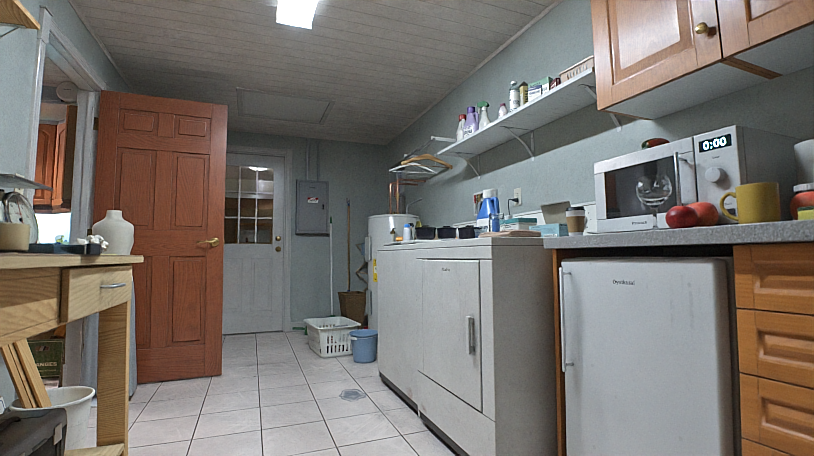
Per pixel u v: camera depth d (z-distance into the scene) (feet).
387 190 16.145
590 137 6.437
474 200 9.386
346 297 13.061
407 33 8.232
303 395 7.756
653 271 3.358
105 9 7.137
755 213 2.799
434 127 12.060
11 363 4.538
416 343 6.661
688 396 3.042
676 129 5.084
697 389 2.980
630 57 4.580
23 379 4.654
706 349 2.930
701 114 4.784
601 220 4.528
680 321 3.126
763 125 4.158
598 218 4.568
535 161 7.709
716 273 2.897
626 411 3.563
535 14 7.562
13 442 3.202
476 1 7.168
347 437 5.924
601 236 3.779
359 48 8.805
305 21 7.336
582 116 6.601
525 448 4.499
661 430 3.240
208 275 9.031
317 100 11.637
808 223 2.304
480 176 9.577
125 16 7.374
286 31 8.073
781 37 3.234
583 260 4.101
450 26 7.975
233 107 12.178
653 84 4.302
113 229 7.523
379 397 7.629
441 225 11.502
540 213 6.641
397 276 7.582
